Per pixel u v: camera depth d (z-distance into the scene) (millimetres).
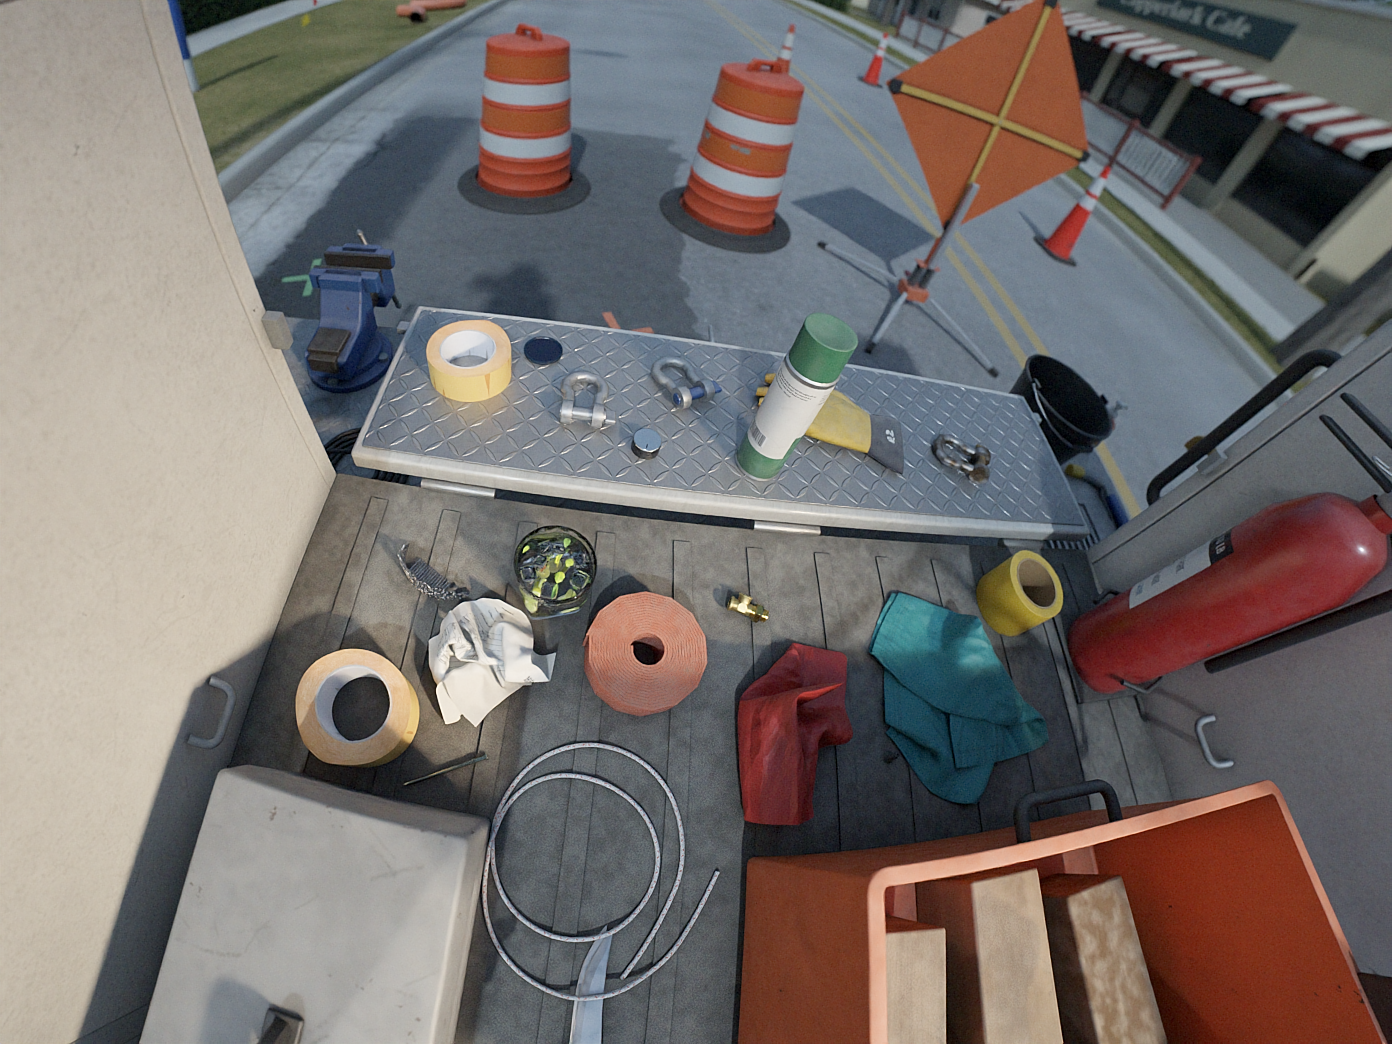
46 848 203
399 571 607
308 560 605
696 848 412
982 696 472
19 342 214
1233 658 307
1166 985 199
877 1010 165
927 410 771
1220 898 195
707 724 500
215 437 418
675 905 373
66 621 252
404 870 269
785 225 3033
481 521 659
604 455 686
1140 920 248
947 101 1764
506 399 742
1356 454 222
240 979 203
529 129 2694
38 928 179
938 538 851
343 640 544
